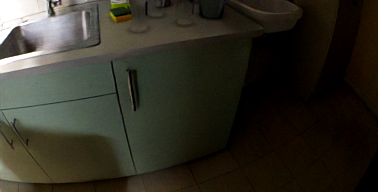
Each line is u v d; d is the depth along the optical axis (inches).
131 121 32.41
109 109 30.02
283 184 37.65
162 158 40.22
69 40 40.43
